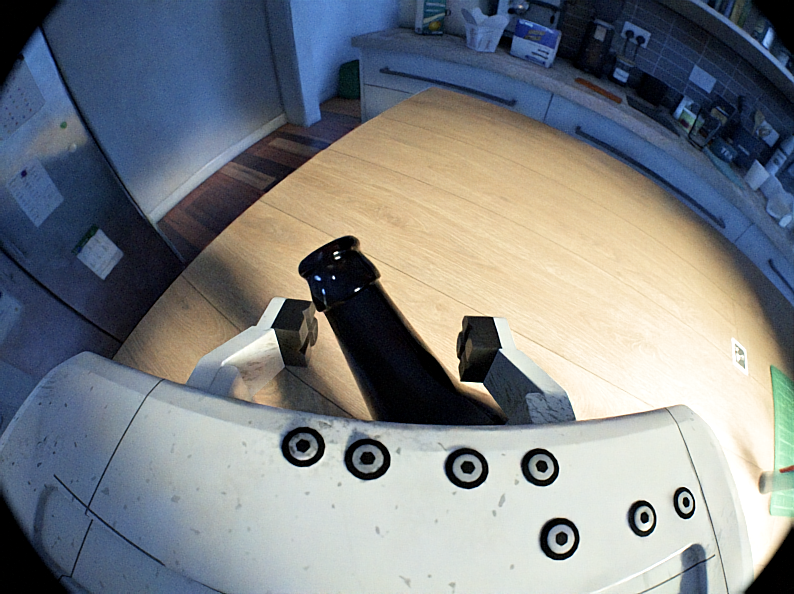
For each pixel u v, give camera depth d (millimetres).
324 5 1607
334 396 253
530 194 417
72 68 494
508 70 651
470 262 339
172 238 1407
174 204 1558
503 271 335
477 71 719
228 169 1757
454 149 471
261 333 79
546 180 443
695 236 417
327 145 1891
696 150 536
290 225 360
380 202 387
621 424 53
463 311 305
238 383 66
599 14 597
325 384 258
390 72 818
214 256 331
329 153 452
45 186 422
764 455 176
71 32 365
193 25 947
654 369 270
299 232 354
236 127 1717
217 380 62
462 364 93
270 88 1767
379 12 2129
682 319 309
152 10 671
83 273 684
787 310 333
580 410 249
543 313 307
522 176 442
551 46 612
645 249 376
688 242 403
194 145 1487
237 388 65
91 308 758
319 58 1972
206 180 1697
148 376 51
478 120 546
